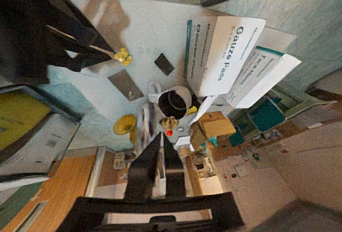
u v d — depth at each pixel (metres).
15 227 1.072
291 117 1.048
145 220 1.798
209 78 0.142
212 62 0.119
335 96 1.531
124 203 0.059
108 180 1.954
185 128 0.535
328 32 0.792
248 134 1.716
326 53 1.011
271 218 1.867
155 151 0.099
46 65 0.077
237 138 1.658
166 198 0.061
